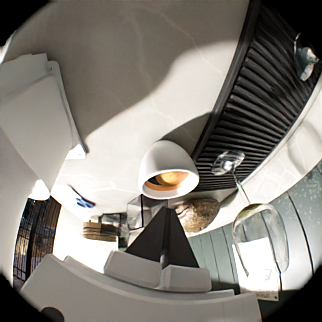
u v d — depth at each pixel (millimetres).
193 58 76
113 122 119
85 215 389
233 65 73
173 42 65
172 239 53
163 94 102
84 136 127
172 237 55
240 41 54
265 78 78
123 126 125
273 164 205
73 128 110
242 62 71
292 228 124
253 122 122
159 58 76
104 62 72
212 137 144
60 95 79
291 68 55
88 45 57
